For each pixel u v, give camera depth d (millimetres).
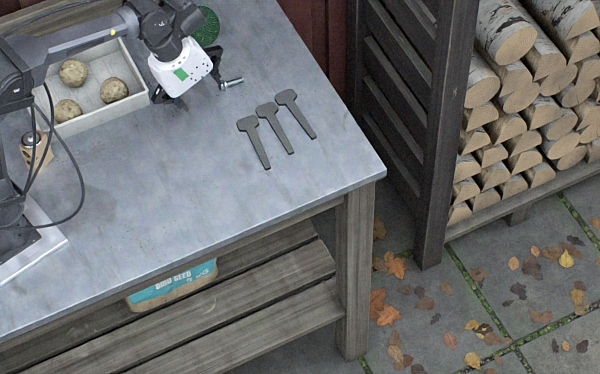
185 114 2266
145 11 1914
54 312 2029
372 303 2963
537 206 3119
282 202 2146
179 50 2032
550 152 2903
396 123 2814
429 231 2850
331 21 2767
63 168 2201
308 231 2788
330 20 2762
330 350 2893
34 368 2602
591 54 2631
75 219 2136
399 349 2889
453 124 2503
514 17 2436
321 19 2775
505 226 3085
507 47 2442
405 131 2800
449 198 2764
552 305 2950
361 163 2192
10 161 2213
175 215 2136
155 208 2145
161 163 2202
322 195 2153
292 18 2691
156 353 2625
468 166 2765
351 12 2717
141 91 2297
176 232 2115
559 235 3066
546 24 2645
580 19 2494
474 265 3020
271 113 2253
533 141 2832
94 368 2599
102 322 2663
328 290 2696
